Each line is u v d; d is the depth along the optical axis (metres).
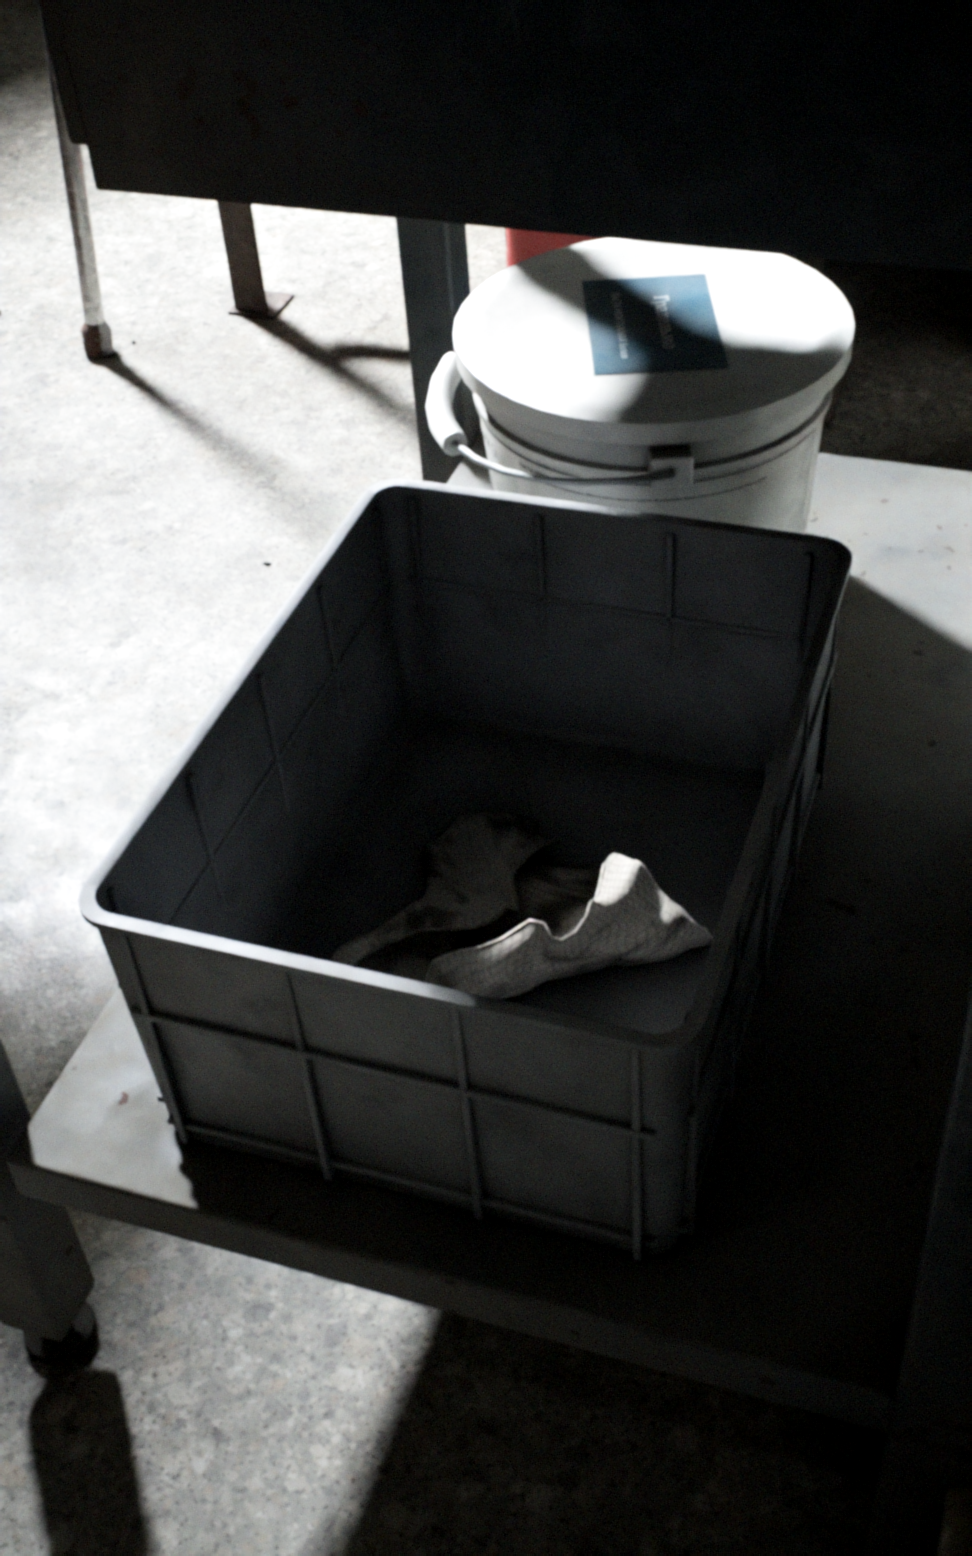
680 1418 0.907
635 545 0.915
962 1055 0.550
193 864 0.795
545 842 0.919
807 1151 0.791
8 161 2.257
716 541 0.898
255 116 0.746
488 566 0.956
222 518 1.585
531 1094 0.692
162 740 1.348
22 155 2.270
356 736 0.961
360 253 1.995
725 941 0.676
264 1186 0.791
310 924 0.909
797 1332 0.723
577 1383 0.925
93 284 1.788
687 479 0.948
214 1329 0.960
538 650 0.982
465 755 1.006
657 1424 0.905
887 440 1.630
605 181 0.714
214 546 1.550
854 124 0.667
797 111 0.670
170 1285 0.982
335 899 0.922
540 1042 0.666
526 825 0.934
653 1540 0.860
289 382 1.772
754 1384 0.725
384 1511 0.877
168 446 1.687
